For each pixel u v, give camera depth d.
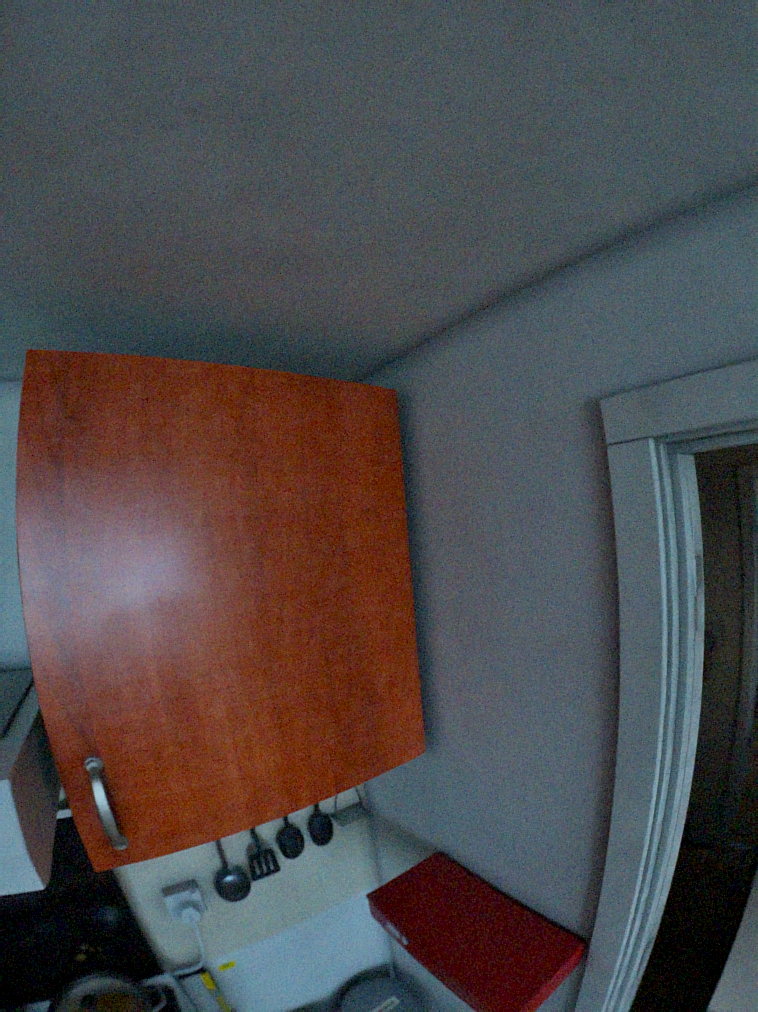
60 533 0.391
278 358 0.706
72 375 0.406
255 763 0.508
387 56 0.188
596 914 0.408
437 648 0.707
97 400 0.427
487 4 0.147
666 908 1.171
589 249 0.431
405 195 0.341
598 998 0.365
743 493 1.514
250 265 0.424
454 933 0.480
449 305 0.574
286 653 0.562
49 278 0.343
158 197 0.285
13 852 0.200
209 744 0.472
